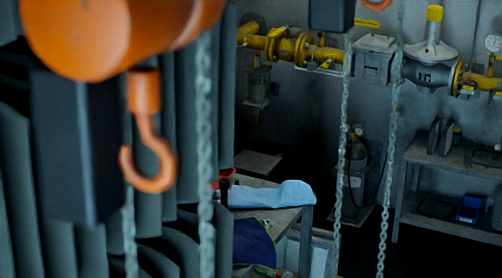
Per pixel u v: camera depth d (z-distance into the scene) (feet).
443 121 14.294
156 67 3.173
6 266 4.714
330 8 5.791
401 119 14.650
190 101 6.527
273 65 15.423
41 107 3.244
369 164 14.681
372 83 13.480
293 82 15.367
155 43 2.929
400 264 13.678
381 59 13.245
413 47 13.034
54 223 5.219
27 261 5.018
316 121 15.459
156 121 5.936
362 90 14.786
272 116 15.857
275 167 15.362
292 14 14.845
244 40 14.293
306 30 14.840
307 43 13.850
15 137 4.639
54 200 3.396
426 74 13.030
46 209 3.438
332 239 10.871
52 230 5.250
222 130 7.247
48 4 2.813
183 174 6.848
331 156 15.598
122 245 6.121
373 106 14.806
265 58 14.306
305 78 15.221
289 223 9.462
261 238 9.102
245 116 16.137
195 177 6.823
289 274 10.461
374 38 13.448
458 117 14.137
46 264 5.412
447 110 14.183
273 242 9.076
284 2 14.826
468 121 14.079
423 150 13.827
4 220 4.559
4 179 4.799
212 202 7.652
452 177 14.615
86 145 3.215
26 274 5.072
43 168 3.360
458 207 13.955
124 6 2.683
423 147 13.935
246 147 16.404
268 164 15.382
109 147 3.338
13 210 4.875
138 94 3.131
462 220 13.923
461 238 14.443
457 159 13.531
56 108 3.209
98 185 3.313
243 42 14.342
